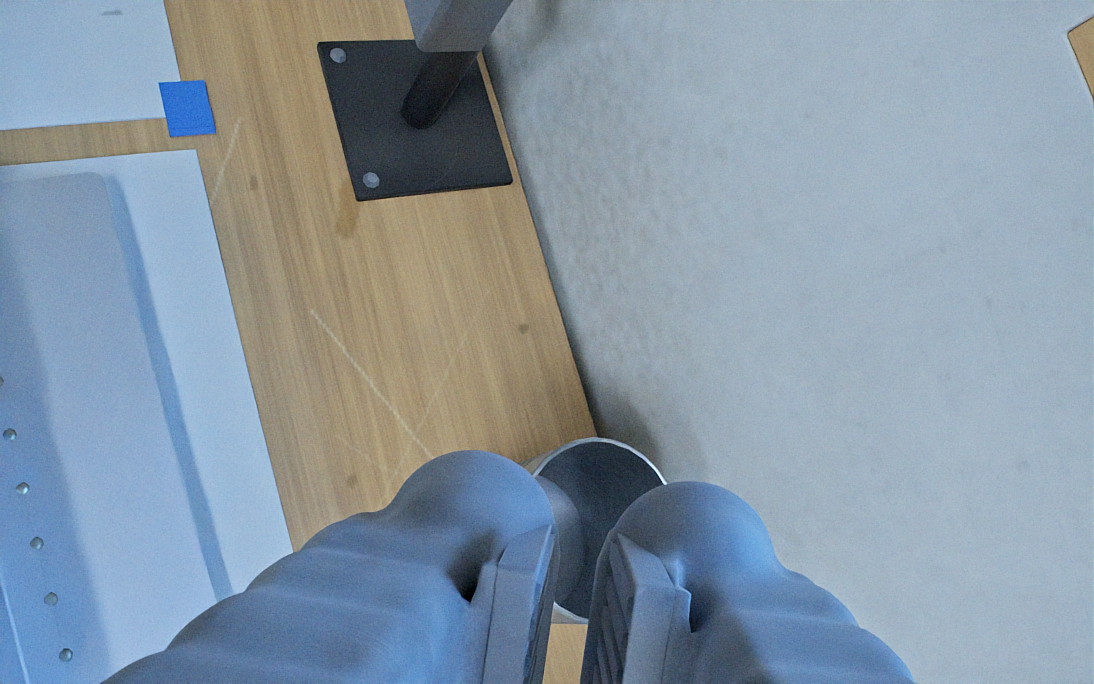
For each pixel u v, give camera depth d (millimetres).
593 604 151
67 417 387
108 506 385
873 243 340
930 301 322
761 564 140
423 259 508
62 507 377
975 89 290
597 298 522
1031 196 280
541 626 148
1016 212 286
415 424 481
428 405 487
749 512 148
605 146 485
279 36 503
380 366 481
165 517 394
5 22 435
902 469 348
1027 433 297
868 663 108
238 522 426
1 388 378
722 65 394
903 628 362
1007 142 284
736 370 426
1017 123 280
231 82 483
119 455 392
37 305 392
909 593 356
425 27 386
